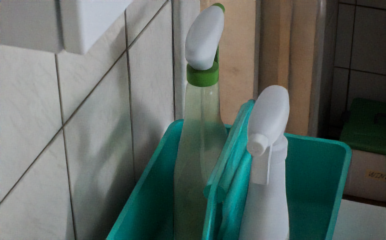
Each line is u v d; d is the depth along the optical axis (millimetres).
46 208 823
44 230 828
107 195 968
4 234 751
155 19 1014
